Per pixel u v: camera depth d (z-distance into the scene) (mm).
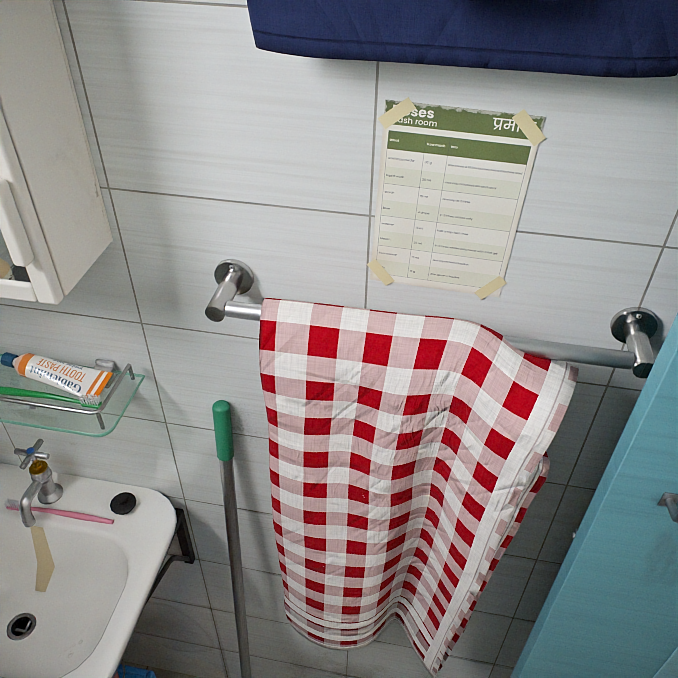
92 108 674
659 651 866
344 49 532
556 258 685
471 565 824
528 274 704
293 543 941
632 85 562
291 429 782
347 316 695
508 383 662
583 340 748
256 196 705
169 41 613
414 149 636
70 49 637
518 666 1003
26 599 1106
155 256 787
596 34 491
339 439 789
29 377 894
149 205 740
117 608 959
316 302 786
